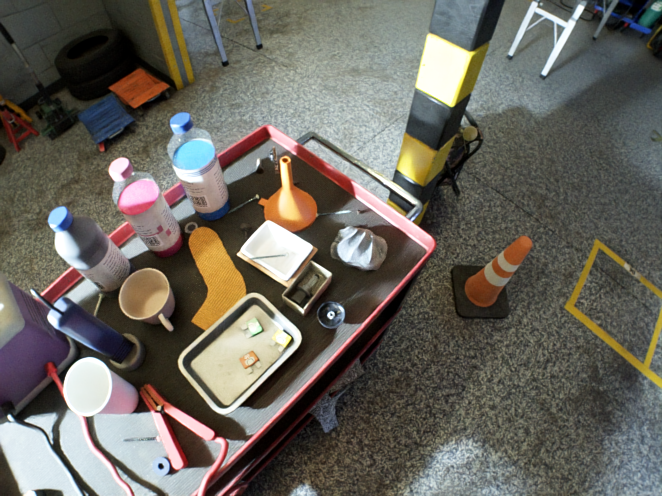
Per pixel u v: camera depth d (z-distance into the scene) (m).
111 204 1.837
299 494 1.187
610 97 2.595
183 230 0.742
